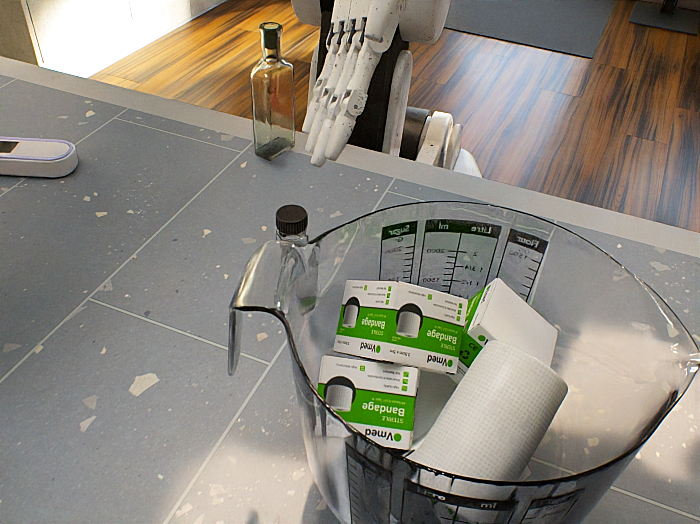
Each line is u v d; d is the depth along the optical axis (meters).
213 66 2.483
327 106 0.463
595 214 0.632
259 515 0.386
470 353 0.360
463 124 2.226
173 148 0.688
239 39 2.685
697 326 0.521
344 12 0.455
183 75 2.415
